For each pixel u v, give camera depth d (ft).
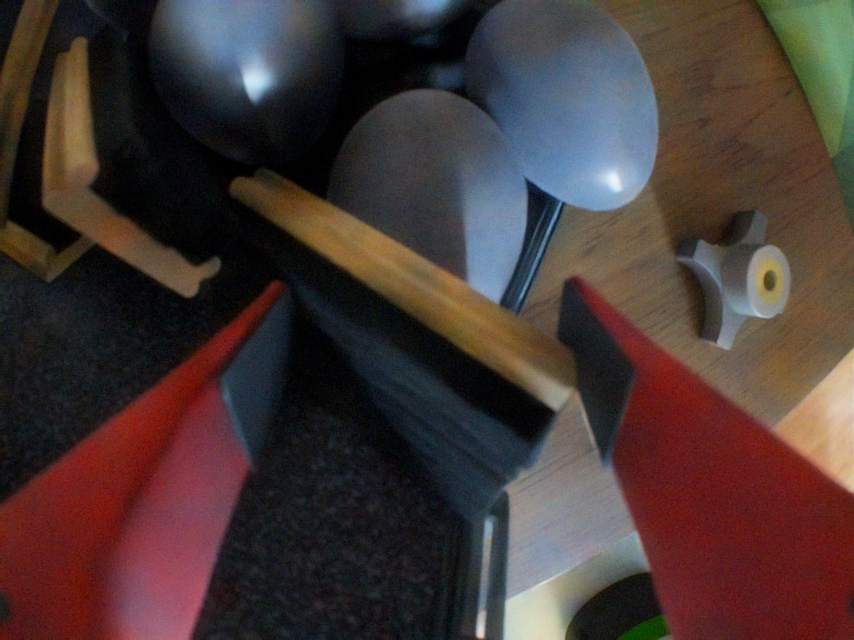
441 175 0.338
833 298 0.657
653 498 0.173
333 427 0.411
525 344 0.299
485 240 0.360
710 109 0.596
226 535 0.291
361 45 0.502
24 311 0.339
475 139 0.349
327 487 0.360
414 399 0.300
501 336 0.292
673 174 0.607
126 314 0.402
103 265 0.435
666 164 0.605
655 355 0.203
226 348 0.227
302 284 0.315
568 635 1.358
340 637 0.264
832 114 0.603
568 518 0.673
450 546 0.361
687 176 0.609
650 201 0.611
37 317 0.343
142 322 0.405
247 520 0.308
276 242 0.339
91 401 0.316
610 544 0.687
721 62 0.584
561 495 0.666
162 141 0.265
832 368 0.679
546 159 0.388
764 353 0.659
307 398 0.425
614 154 0.359
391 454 0.356
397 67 0.523
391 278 0.313
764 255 0.518
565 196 0.419
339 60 0.372
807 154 0.615
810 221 0.632
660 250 0.622
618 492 0.673
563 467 0.659
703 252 0.570
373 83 0.504
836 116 0.604
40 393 0.294
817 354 0.670
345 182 0.366
